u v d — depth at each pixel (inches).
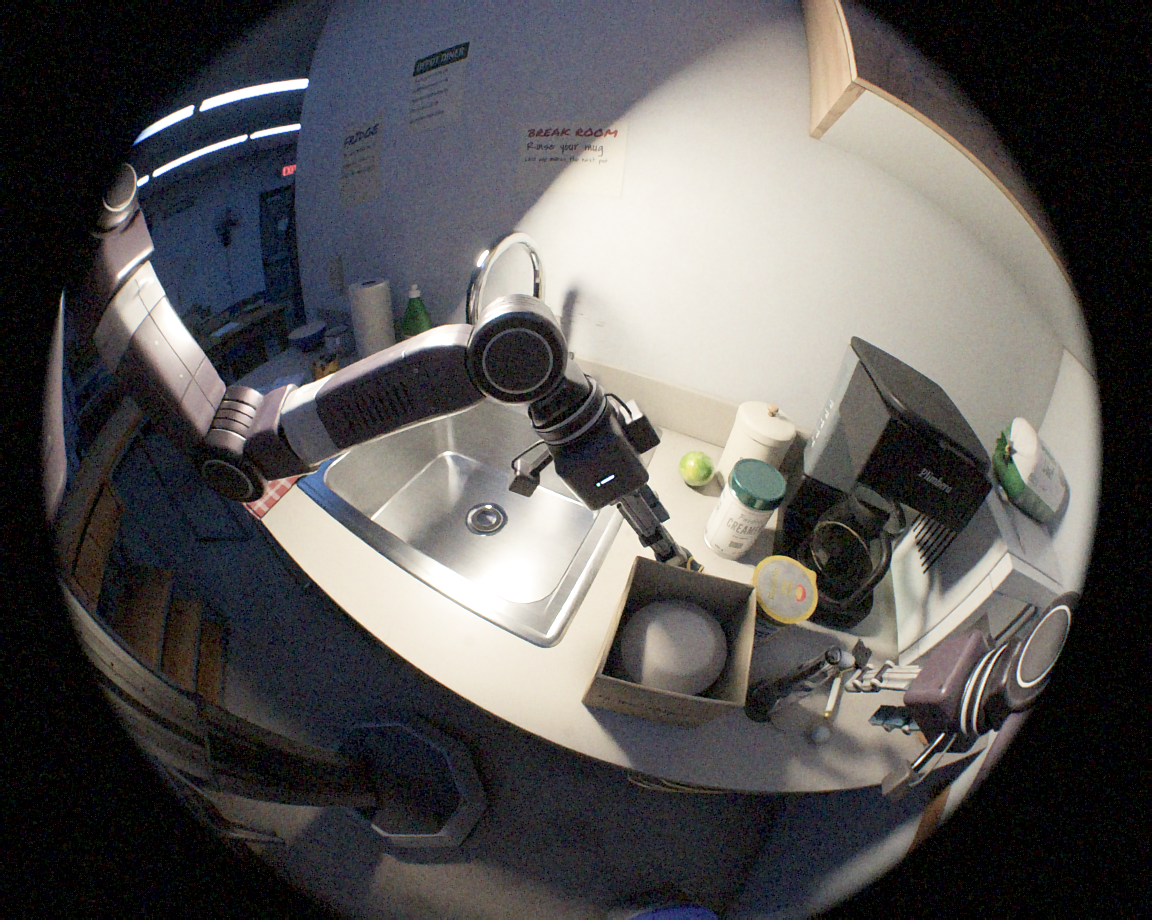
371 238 30.93
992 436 13.83
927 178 7.05
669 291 23.50
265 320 68.25
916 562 14.42
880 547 11.69
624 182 20.01
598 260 24.29
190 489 55.87
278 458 9.57
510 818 25.70
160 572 22.35
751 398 25.10
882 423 9.82
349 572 16.40
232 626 36.08
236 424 8.87
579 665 14.32
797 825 17.27
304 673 35.62
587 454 10.82
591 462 10.88
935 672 3.95
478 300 18.28
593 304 26.50
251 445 8.79
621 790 30.05
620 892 15.23
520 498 31.12
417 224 28.02
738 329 22.79
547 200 22.84
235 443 8.60
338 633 42.94
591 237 23.43
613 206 21.41
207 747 4.47
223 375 104.42
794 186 15.17
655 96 14.93
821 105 8.30
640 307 25.11
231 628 35.68
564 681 13.64
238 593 41.58
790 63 8.66
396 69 16.94
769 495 16.54
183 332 6.23
